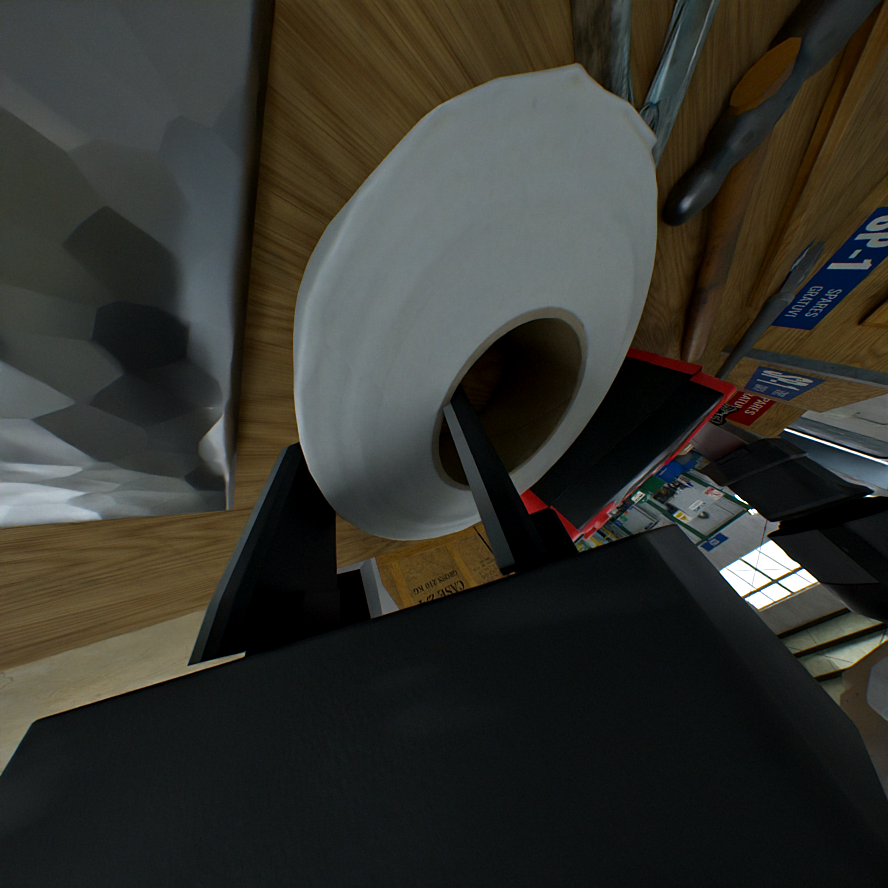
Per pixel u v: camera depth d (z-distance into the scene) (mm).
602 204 50
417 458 72
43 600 81
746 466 194
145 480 72
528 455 119
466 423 57
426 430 66
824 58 93
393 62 53
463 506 111
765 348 402
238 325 65
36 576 76
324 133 54
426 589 1583
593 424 186
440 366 55
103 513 75
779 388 503
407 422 60
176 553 99
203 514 95
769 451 187
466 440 53
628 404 181
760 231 218
